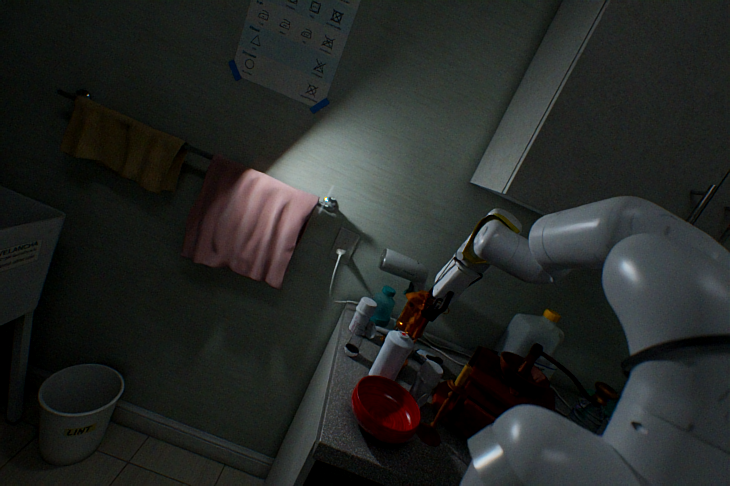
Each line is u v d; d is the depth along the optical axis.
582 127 0.741
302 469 0.676
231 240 1.087
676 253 0.259
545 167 0.767
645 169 0.758
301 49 1.007
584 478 0.222
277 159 1.095
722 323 0.224
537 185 0.777
